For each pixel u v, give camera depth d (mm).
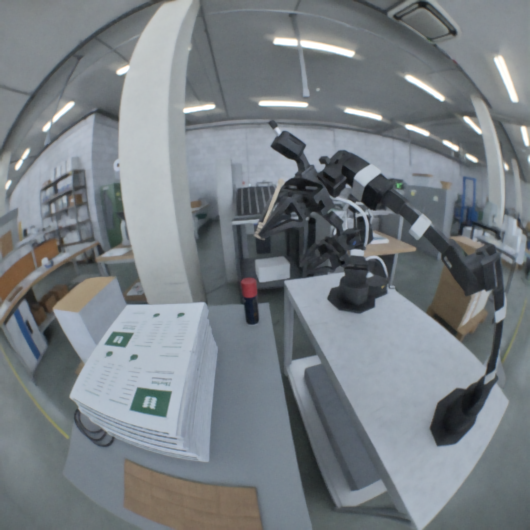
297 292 842
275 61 2792
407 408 276
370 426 268
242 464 192
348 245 512
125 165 1140
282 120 6767
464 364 303
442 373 322
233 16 1234
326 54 2374
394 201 260
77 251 1825
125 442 171
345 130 7082
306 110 5747
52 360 829
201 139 6698
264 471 178
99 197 3686
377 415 289
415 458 120
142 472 108
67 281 2534
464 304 1031
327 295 800
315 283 907
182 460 180
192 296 1590
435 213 2721
